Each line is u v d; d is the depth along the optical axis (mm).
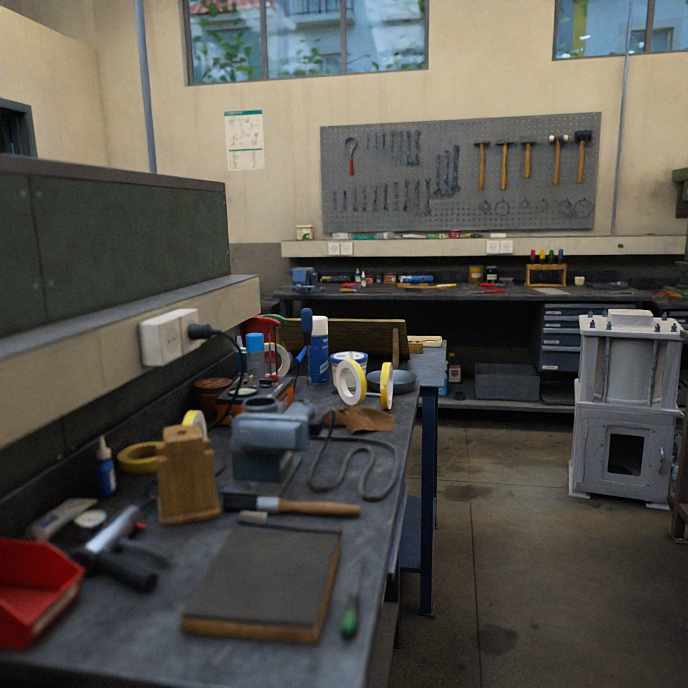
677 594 2106
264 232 4371
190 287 1478
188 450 932
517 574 2242
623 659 1808
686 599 2078
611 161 3811
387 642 1664
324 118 4102
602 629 1939
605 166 3825
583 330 2661
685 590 2127
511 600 2093
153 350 1092
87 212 1089
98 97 4332
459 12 3788
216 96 4213
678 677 1734
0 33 3389
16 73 3519
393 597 1837
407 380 1694
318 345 1681
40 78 3723
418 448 3464
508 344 4207
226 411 1274
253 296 1720
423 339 2441
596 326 2735
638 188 3816
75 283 1059
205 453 945
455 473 3122
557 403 3654
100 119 4362
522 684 1721
